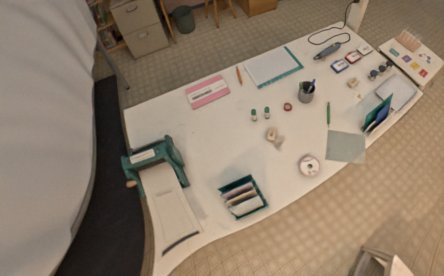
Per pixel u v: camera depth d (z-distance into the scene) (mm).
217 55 2273
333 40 1483
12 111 515
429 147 1644
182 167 792
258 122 1011
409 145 1671
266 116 1011
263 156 891
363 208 1281
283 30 2654
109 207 900
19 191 481
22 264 469
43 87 587
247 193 638
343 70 1295
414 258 987
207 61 2200
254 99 1103
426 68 1326
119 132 1274
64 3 838
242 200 647
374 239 1077
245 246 1019
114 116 1359
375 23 2920
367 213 1247
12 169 483
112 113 1373
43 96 578
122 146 1200
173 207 601
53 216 526
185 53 2247
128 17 1767
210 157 857
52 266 499
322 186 1416
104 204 907
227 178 799
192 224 568
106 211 888
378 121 995
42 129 554
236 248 999
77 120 688
